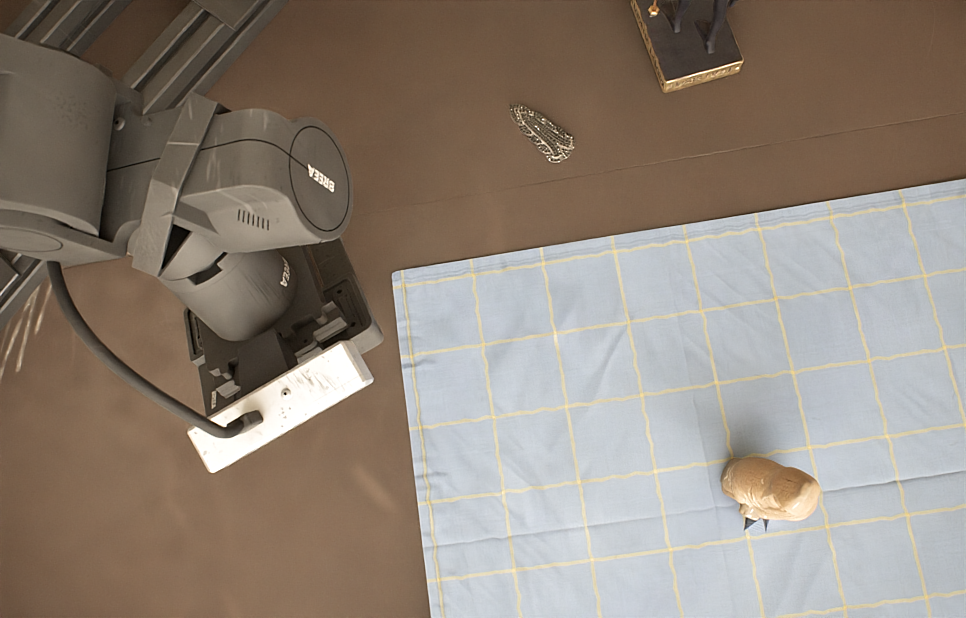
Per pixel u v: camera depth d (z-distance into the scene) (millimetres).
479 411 510
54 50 278
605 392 502
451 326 526
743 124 535
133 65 564
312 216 320
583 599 475
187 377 544
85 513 531
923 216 502
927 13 536
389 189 558
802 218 512
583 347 511
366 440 517
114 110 325
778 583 462
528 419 505
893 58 532
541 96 559
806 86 535
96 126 291
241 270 373
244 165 292
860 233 505
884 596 452
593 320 515
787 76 539
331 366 353
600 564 478
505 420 507
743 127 534
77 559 524
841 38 540
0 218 268
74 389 554
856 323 492
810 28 545
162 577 513
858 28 540
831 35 542
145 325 558
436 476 504
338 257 454
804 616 456
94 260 314
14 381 562
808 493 356
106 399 549
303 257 428
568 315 518
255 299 386
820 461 475
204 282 365
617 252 523
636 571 474
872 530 462
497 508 494
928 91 523
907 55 531
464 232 542
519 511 492
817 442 478
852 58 536
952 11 534
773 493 377
